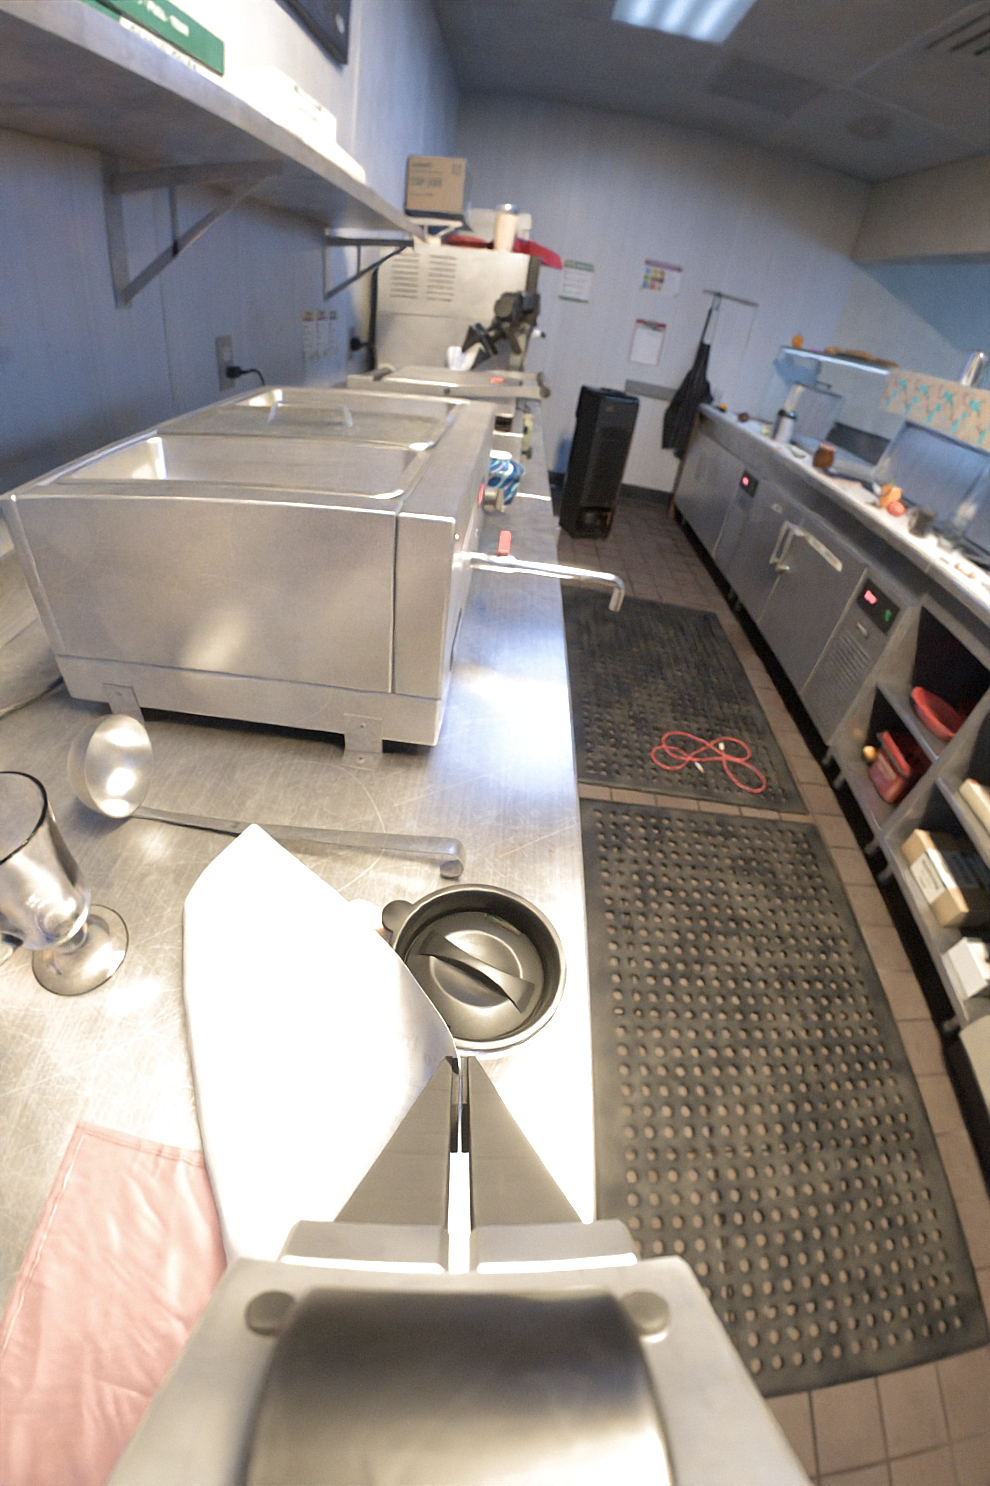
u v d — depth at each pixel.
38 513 0.379
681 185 2.811
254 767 0.501
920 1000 1.316
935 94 1.393
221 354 1.003
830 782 1.990
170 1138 0.273
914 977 1.371
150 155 0.568
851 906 1.556
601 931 1.413
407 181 1.988
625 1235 0.070
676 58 1.782
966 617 1.293
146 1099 0.286
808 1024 1.248
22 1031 0.299
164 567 0.411
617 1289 0.054
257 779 0.490
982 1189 0.934
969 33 0.958
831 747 1.912
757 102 1.990
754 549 2.649
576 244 3.158
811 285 3.108
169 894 0.393
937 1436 0.585
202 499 0.373
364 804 0.484
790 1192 0.962
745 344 3.468
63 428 0.649
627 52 1.819
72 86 0.320
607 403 2.923
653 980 1.331
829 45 1.346
